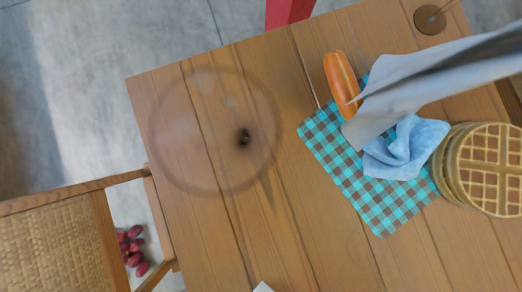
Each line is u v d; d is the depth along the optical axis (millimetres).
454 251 305
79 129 1068
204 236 306
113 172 1052
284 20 424
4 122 1070
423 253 305
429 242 306
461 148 276
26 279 309
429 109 321
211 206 309
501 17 1119
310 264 313
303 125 316
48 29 1107
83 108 1076
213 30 1109
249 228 307
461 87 145
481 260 304
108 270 427
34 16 1112
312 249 305
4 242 299
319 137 315
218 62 326
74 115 1073
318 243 306
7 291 287
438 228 308
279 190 311
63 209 384
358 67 326
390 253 305
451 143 289
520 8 1123
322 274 302
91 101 1079
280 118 319
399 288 301
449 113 320
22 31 1106
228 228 307
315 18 331
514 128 281
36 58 1095
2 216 303
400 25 331
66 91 1083
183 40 1105
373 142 302
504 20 1118
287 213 309
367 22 331
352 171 312
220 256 304
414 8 333
